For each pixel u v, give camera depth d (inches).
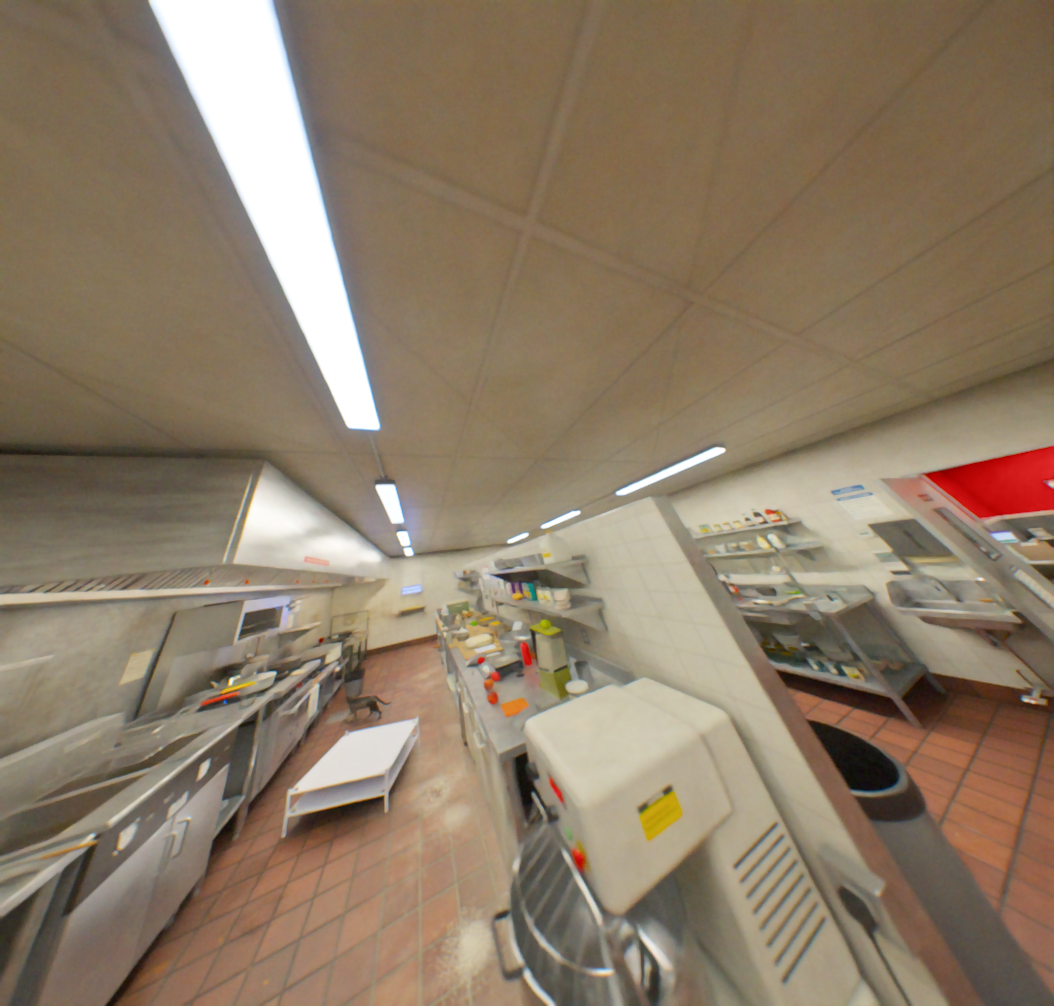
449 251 22.66
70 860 31.61
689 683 39.56
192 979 38.35
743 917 23.46
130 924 37.42
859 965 24.97
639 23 14.06
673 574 41.12
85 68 13.05
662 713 33.77
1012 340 49.21
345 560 94.20
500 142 17.32
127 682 65.69
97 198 17.04
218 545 37.66
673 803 25.61
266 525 45.70
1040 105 19.37
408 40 13.61
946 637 72.58
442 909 42.00
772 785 30.60
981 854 38.76
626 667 51.69
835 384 55.39
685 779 27.06
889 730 63.00
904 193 23.53
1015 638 64.14
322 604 199.86
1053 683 60.51
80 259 19.70
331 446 49.77
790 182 21.55
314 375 33.21
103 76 13.30
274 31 12.01
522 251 23.35
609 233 23.12
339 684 141.43
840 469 89.02
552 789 28.49
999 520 160.11
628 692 40.13
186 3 10.99
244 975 37.93
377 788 65.18
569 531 68.45
